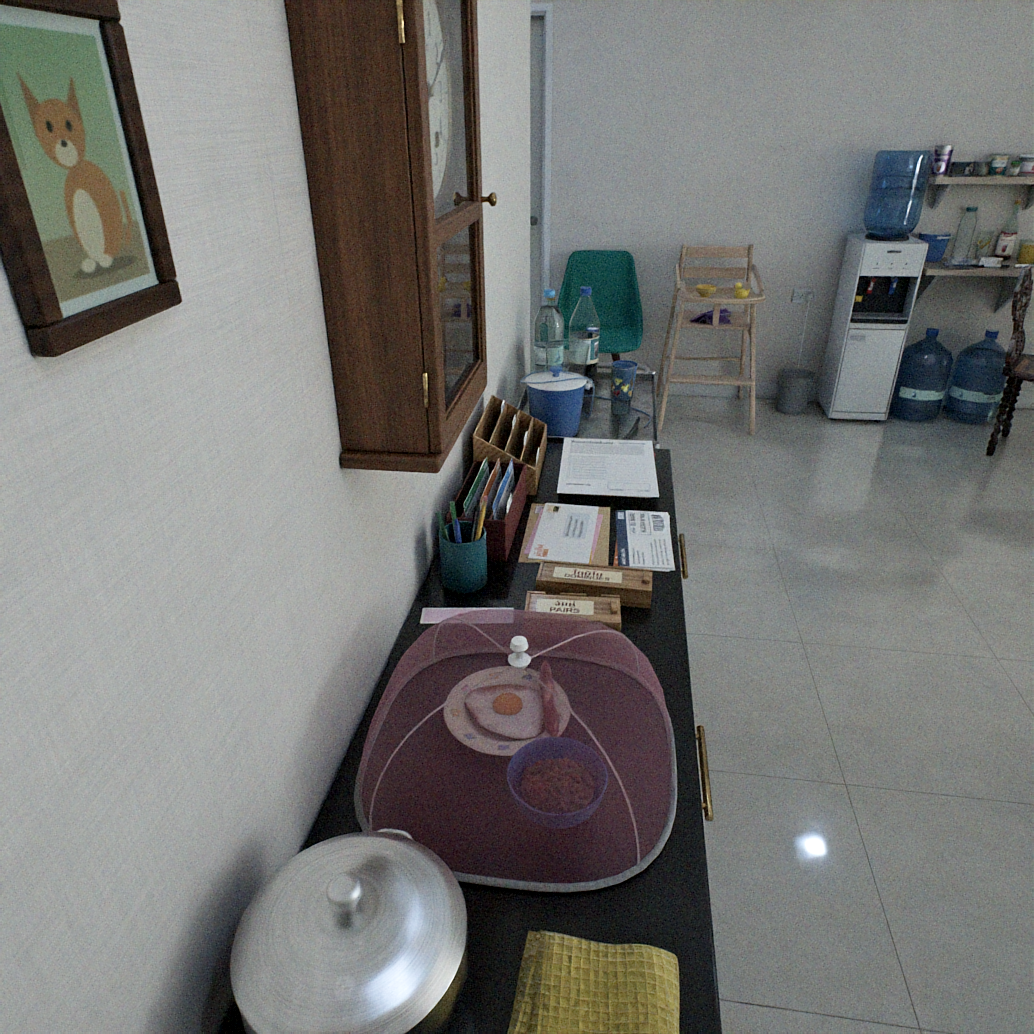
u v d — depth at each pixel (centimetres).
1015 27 356.8
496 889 79.0
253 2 63.1
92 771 48.9
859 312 402.9
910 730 213.5
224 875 67.3
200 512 59.8
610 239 429.1
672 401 455.0
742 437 404.1
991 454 377.8
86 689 47.8
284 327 72.5
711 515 327.4
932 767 201.5
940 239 388.0
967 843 180.7
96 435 47.3
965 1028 144.6
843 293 407.3
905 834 183.1
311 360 79.2
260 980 58.4
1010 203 390.9
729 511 330.4
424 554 131.9
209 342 59.5
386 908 61.8
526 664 88.3
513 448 169.1
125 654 51.5
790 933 161.6
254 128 64.5
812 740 210.6
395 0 66.9
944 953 157.4
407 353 82.3
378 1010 56.4
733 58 379.6
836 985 151.9
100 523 48.2
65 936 47.3
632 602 123.0
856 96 379.2
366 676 103.9
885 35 365.8
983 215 395.3
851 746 208.5
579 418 202.2
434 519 137.7
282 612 75.9
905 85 374.0
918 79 372.0
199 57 55.9
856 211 403.4
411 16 67.4
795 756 205.5
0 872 41.8
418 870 66.2
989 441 377.0
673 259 429.0
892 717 218.1
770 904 167.5
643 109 396.2
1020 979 152.5
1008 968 154.5
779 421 423.9
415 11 67.2
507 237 199.5
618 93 394.5
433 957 59.9
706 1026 67.0
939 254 392.5
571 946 72.3
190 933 62.1
